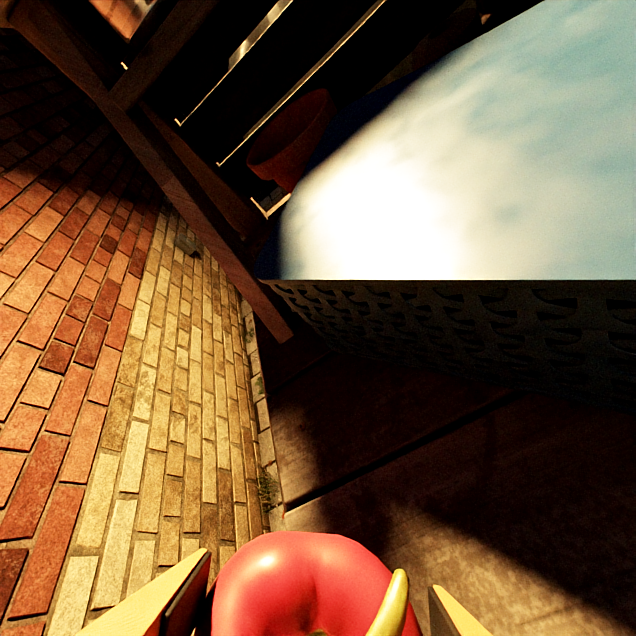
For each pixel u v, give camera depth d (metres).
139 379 1.132
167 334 1.395
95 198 1.562
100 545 0.761
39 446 0.776
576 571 0.143
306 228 0.213
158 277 1.601
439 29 0.365
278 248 0.222
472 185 0.144
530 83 0.155
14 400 0.792
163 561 0.845
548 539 0.152
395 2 0.408
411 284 0.140
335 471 0.230
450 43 0.339
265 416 1.503
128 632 0.073
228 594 0.100
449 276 0.127
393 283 0.146
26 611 0.623
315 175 0.246
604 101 0.126
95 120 2.078
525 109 0.149
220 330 1.774
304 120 0.424
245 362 1.784
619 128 0.117
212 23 0.383
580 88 0.136
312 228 0.208
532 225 0.117
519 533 0.158
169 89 0.415
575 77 0.141
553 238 0.110
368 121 0.239
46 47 0.341
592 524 0.147
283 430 0.279
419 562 0.175
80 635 0.072
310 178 0.248
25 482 0.720
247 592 0.099
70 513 0.750
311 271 0.185
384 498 0.201
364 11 0.407
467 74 0.192
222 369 1.569
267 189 2.962
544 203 0.118
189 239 1.995
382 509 0.199
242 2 0.377
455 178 0.153
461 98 0.183
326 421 0.257
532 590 0.148
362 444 0.229
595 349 0.125
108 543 0.773
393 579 0.085
